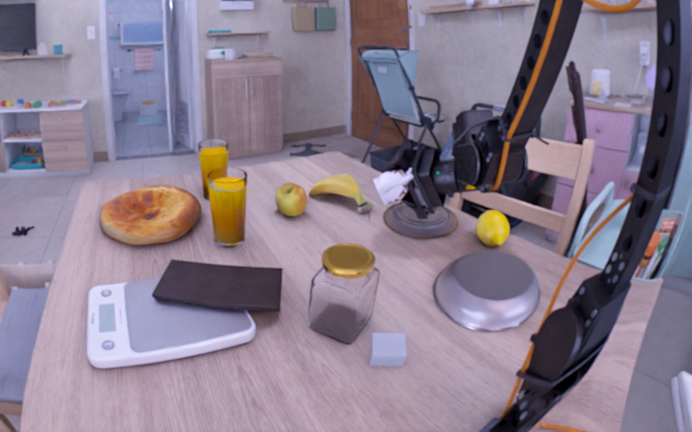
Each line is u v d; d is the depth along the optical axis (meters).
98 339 0.314
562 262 0.315
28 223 1.840
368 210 0.644
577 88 0.629
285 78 3.554
